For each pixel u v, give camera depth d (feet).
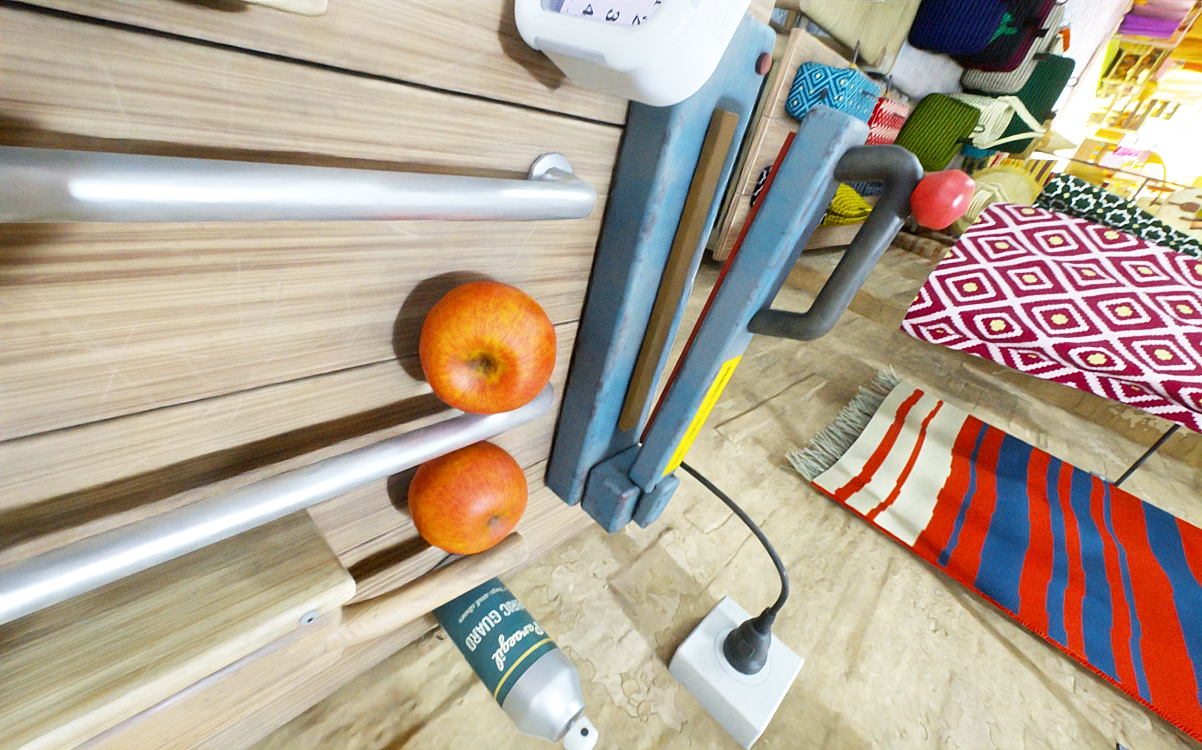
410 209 0.531
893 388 3.426
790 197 0.788
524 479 0.926
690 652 1.345
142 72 0.438
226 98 0.486
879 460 2.551
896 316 4.871
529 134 0.755
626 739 1.220
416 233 0.703
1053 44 6.213
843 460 2.496
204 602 0.633
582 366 1.106
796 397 3.060
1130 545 2.459
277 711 1.013
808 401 3.061
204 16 0.448
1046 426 3.721
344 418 0.773
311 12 0.358
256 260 0.576
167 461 0.617
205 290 0.554
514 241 0.840
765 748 1.282
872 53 4.034
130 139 0.453
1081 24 18.978
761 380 3.186
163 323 0.542
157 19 0.429
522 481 0.912
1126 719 1.675
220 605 0.634
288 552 0.716
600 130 0.854
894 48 4.302
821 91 3.233
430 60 0.602
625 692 1.313
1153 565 2.335
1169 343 2.019
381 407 0.814
